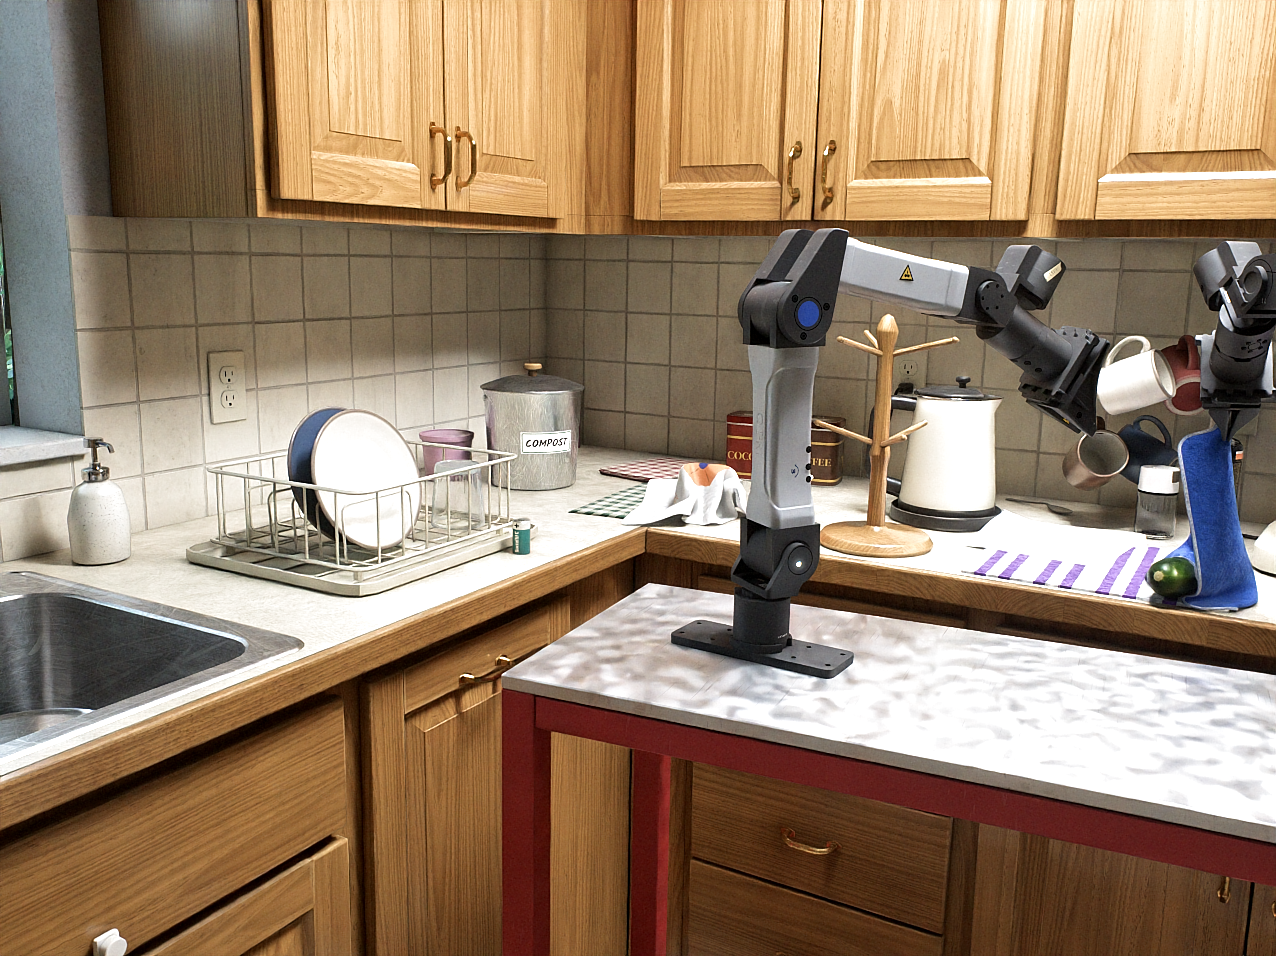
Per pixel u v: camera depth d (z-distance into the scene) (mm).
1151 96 1614
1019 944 1608
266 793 1175
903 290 1227
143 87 1541
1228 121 1571
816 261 1145
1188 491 1403
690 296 2378
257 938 1188
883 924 1701
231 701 1093
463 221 1829
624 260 2445
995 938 1615
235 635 1249
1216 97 1574
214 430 1803
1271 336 1248
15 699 1383
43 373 1637
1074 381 1340
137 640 1330
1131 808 932
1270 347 1325
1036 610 1495
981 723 1072
